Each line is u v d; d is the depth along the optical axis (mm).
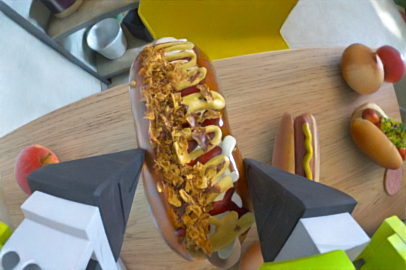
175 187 86
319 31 1036
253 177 88
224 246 77
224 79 246
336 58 252
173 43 112
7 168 233
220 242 78
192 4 379
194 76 102
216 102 99
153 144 91
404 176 241
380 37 1056
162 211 84
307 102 246
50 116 240
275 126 243
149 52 109
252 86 246
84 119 241
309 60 250
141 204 235
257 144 241
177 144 88
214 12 424
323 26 1040
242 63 248
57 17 462
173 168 85
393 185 231
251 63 248
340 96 247
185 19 421
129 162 69
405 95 436
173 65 102
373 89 199
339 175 240
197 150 89
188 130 93
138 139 101
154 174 89
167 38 121
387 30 1068
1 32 248
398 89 468
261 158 240
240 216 85
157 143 88
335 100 247
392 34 1068
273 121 243
